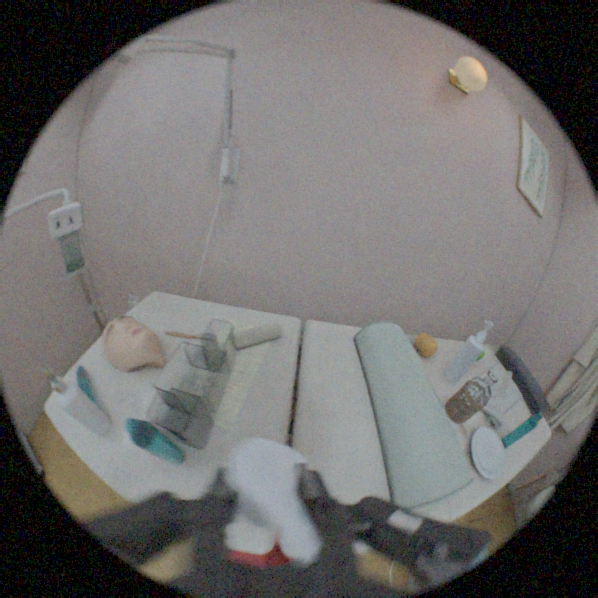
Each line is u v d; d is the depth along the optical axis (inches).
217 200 22.57
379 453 10.62
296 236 25.15
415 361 16.10
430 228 22.31
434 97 10.44
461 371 16.07
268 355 18.46
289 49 8.51
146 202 21.92
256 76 11.69
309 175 20.49
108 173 17.17
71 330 24.38
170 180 20.33
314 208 22.88
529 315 25.64
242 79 11.83
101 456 4.70
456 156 15.29
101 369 10.66
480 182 16.28
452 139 13.90
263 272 28.42
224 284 29.98
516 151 9.67
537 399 9.74
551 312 17.61
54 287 17.56
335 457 10.38
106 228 23.78
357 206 22.21
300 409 13.95
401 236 23.67
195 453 8.68
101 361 11.33
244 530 4.89
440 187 18.70
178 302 23.20
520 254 20.35
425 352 20.23
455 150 14.79
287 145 18.31
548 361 16.28
